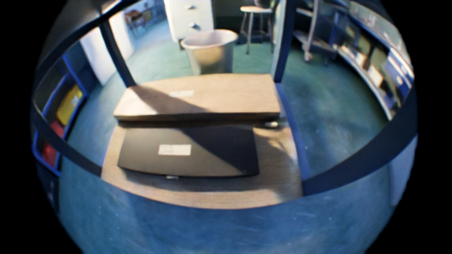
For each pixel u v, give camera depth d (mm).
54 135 100
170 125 440
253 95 443
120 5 222
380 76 481
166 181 320
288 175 313
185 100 446
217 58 605
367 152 92
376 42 463
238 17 1339
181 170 308
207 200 290
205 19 986
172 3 800
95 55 833
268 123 407
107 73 1134
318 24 1187
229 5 1159
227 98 440
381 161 57
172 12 882
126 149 343
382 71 539
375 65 656
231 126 383
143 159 325
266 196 286
